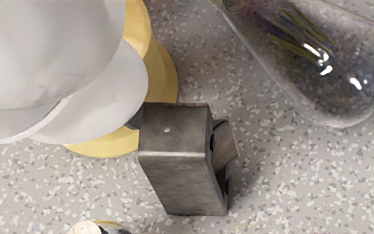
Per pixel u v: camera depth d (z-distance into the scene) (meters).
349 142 0.610
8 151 0.636
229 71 0.637
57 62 0.334
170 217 0.607
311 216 0.596
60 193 0.621
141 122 0.493
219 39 0.646
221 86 0.634
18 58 0.321
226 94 0.631
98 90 0.434
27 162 0.631
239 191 0.607
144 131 0.519
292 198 0.602
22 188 0.625
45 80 0.336
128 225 0.608
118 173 0.621
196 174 0.530
